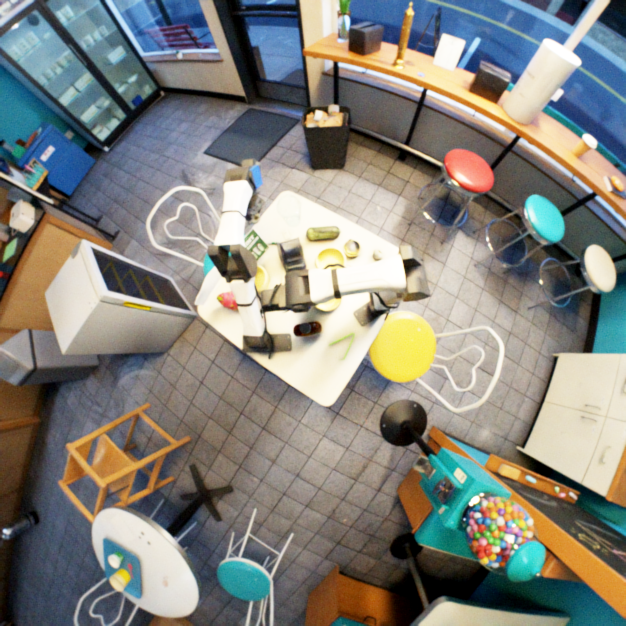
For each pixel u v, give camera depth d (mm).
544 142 792
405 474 1307
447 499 531
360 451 1362
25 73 828
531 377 1401
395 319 1097
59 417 1414
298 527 1234
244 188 495
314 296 405
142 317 1077
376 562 1137
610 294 1310
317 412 1433
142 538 609
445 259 1632
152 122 2213
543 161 1185
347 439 1385
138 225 1820
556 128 824
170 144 2058
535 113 737
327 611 809
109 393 1475
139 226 1817
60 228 1225
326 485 1312
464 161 1070
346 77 1395
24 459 1221
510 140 1225
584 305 1496
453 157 1077
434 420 1385
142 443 1383
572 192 1124
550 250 1624
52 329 1438
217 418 1434
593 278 917
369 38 857
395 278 375
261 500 1289
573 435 904
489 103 851
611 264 910
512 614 443
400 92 1337
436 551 1128
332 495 1293
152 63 1871
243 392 1474
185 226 1781
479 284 1580
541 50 504
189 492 1296
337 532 1217
